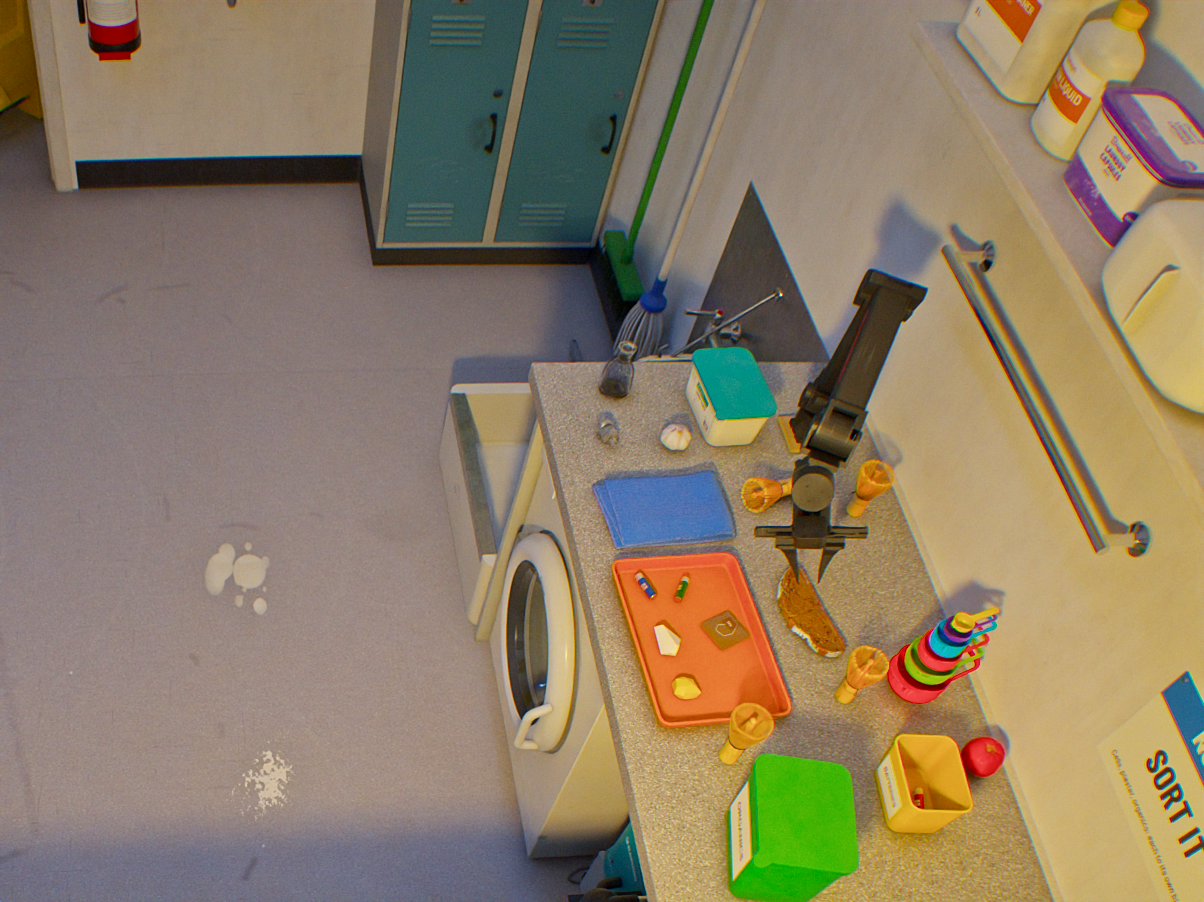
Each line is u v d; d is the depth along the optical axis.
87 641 2.998
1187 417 1.222
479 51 3.061
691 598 1.974
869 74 2.091
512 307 3.627
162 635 3.011
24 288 3.620
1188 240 1.172
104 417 3.364
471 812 2.794
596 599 1.970
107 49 3.280
